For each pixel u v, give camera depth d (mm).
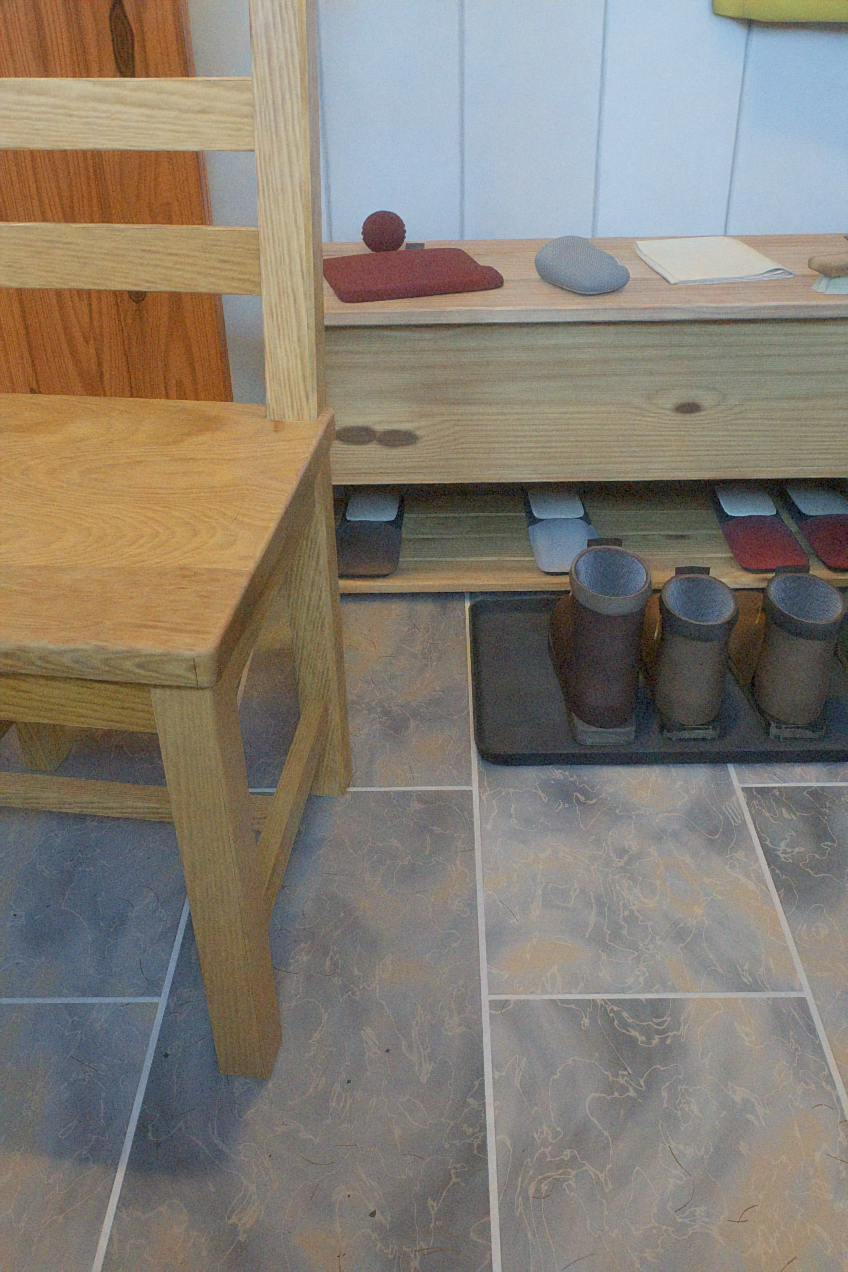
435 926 1159
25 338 1653
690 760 1359
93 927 1166
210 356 1637
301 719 1223
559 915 1168
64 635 772
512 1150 949
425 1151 949
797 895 1185
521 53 1604
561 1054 1027
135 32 1419
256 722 1455
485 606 1651
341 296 1436
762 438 1537
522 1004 1074
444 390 1503
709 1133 959
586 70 1615
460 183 1700
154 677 764
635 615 1305
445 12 1577
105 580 838
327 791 1325
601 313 1418
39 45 1440
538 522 1792
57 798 1142
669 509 1862
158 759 1395
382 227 1603
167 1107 989
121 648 756
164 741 814
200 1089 1003
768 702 1395
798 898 1182
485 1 1570
